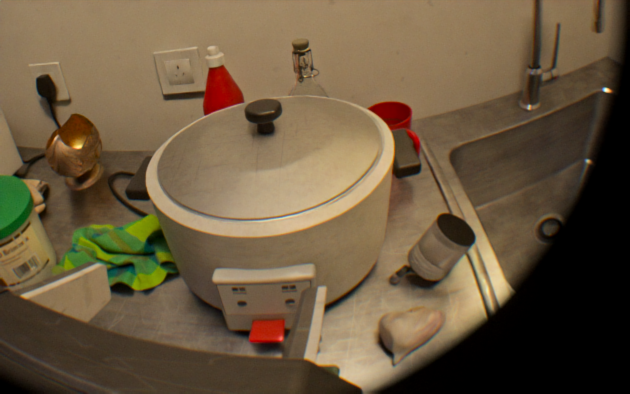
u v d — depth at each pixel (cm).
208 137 40.4
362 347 23.3
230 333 30.1
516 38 57.5
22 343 5.1
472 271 26.7
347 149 33.2
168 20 71.4
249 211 28.9
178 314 34.2
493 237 42.5
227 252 28.1
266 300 26.8
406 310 26.1
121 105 77.2
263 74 69.7
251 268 27.8
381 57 64.6
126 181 66.9
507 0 56.9
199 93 73.0
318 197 28.5
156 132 76.8
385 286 30.9
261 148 35.7
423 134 58.9
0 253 36.2
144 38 73.1
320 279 27.9
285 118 40.6
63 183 68.0
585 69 51.1
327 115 39.3
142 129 77.3
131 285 39.3
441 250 27.5
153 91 75.0
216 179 33.1
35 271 39.6
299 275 25.8
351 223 27.6
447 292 25.7
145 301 36.8
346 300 31.0
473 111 59.0
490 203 50.9
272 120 37.1
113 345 5.8
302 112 41.2
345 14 64.6
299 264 27.1
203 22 70.1
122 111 77.4
